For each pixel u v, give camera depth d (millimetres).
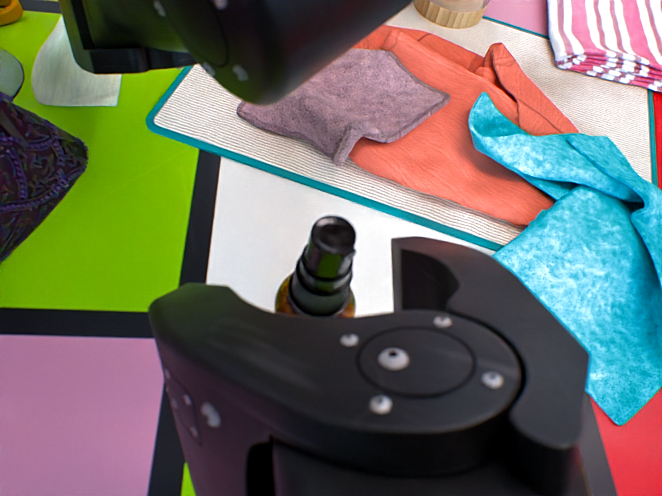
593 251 331
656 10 521
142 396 267
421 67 410
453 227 350
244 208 339
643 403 296
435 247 169
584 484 90
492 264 145
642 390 300
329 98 384
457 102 393
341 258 180
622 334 323
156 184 339
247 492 119
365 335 114
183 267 310
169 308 148
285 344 113
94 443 252
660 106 457
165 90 386
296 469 94
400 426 86
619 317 329
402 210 352
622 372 308
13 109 271
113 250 310
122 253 309
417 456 87
